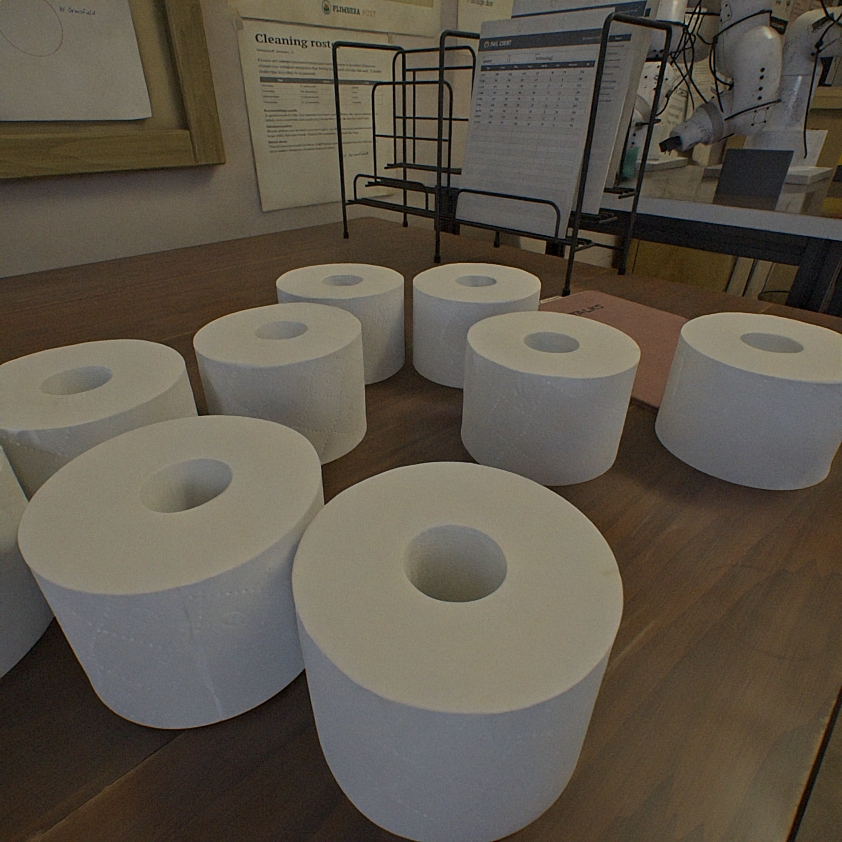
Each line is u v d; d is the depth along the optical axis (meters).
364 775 0.198
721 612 0.302
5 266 0.880
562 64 0.728
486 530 0.228
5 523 0.261
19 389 0.334
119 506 0.238
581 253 2.172
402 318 0.551
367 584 0.201
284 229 1.207
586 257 2.213
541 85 0.755
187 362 0.584
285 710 0.252
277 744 0.239
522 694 0.165
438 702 0.161
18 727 0.245
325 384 0.392
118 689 0.230
